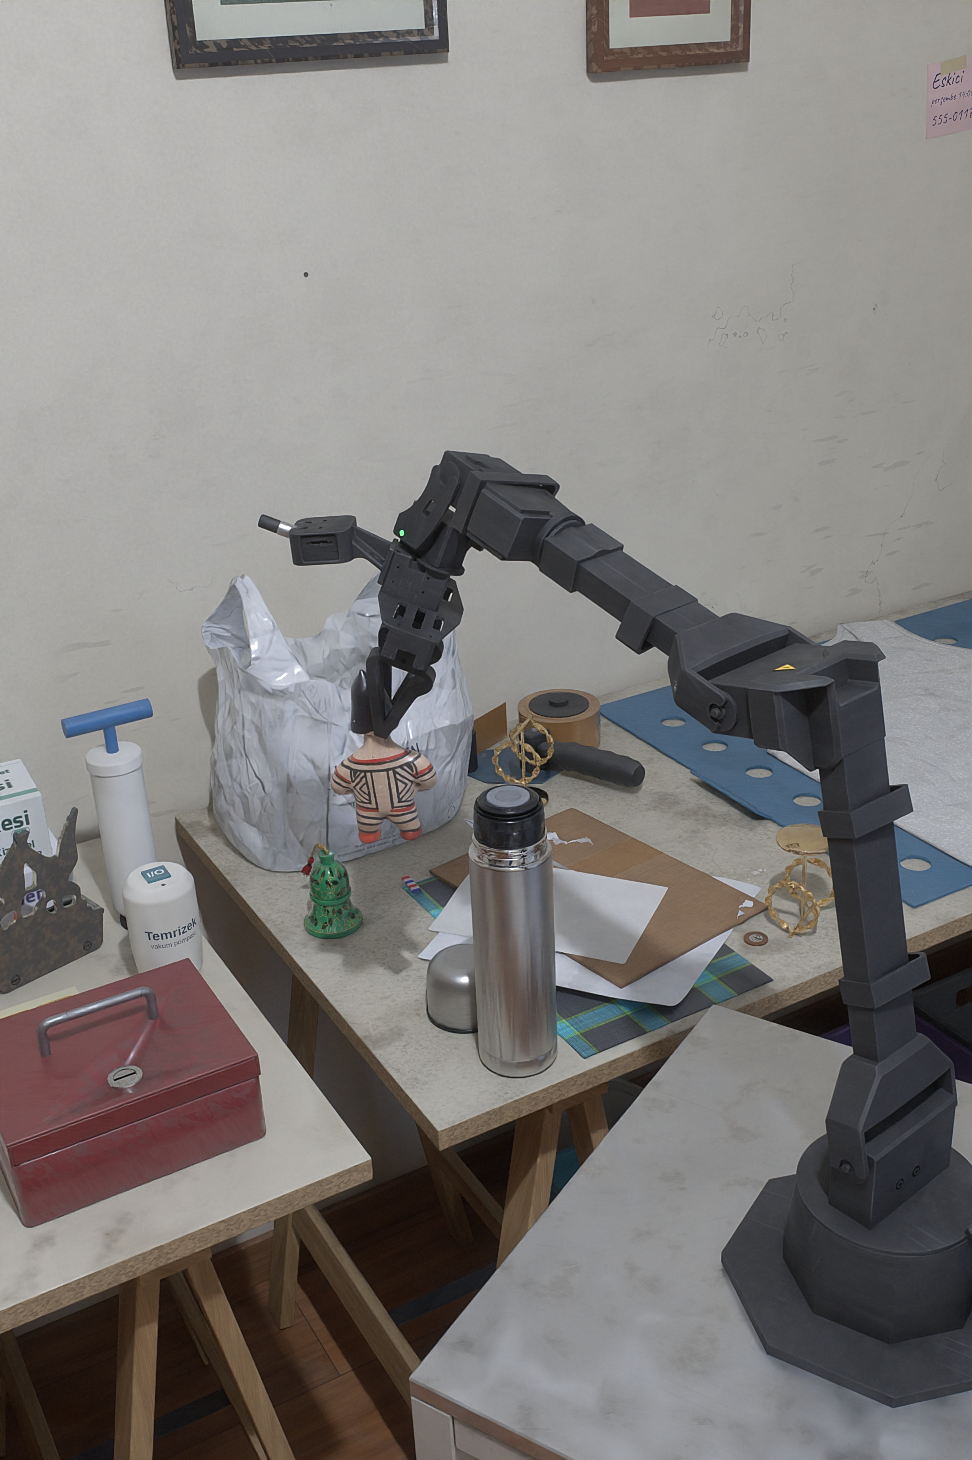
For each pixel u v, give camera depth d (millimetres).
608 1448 934
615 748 1905
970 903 1544
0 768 1615
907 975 956
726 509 2071
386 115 1640
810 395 2074
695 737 1911
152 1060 1229
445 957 1392
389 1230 2211
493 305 1785
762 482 2086
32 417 1565
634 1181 1146
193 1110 1218
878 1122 960
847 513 2186
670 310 1911
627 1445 935
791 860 1637
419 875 1644
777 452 2080
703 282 1921
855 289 2048
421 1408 994
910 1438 931
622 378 1911
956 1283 975
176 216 1566
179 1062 1225
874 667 915
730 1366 986
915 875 1589
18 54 1440
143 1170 1215
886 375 2130
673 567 2060
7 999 1467
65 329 1551
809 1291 1013
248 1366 1319
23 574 1618
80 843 1743
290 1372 1986
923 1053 978
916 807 1712
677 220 1870
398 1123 2167
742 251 1934
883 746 926
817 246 1991
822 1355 980
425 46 1611
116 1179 1205
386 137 1648
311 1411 1928
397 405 1768
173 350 1614
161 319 1596
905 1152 978
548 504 1071
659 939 1498
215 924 1894
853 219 2005
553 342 1843
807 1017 2527
